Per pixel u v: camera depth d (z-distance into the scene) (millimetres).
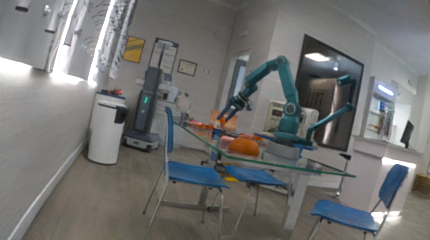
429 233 2381
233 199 2679
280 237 1080
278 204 2834
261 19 4230
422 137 5572
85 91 2496
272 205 2752
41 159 1337
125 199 1963
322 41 4067
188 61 5249
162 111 4750
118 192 2061
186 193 2518
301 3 3862
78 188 1867
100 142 2654
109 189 2064
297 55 3924
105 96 3294
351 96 1265
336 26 4147
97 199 1794
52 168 1645
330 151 4364
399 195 2994
